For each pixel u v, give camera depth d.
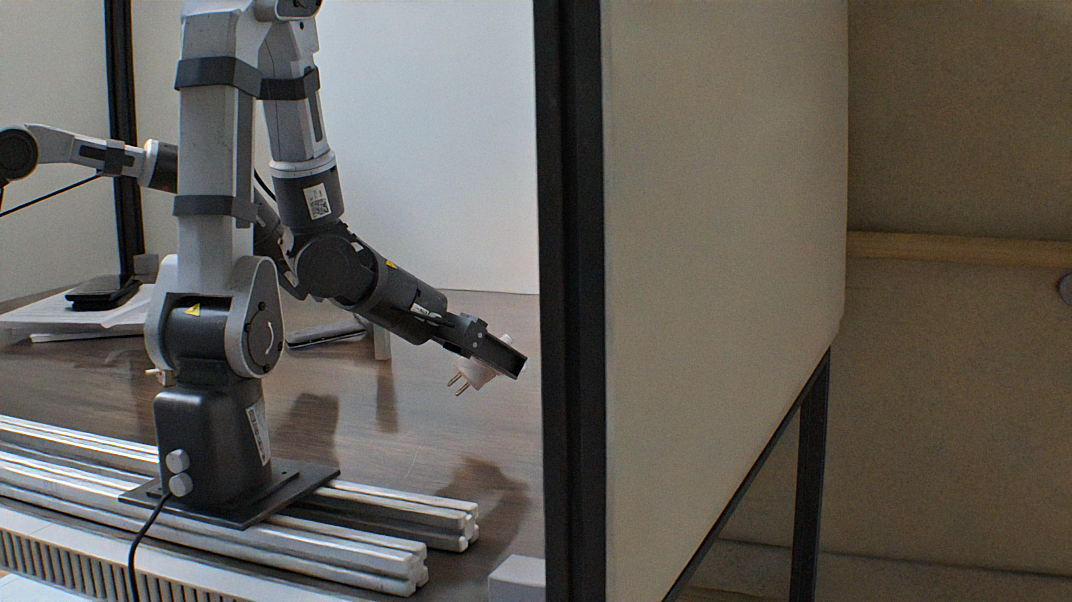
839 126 1.387
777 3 0.959
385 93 1.773
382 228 1.827
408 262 1.819
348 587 0.712
